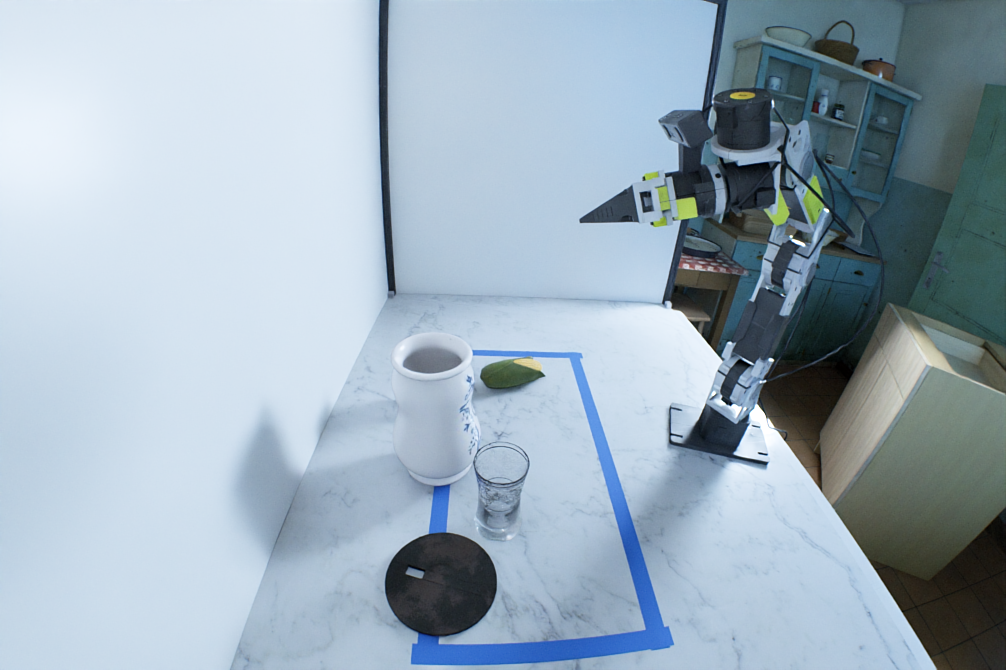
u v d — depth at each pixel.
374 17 0.800
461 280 1.243
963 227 1.439
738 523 0.588
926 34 1.553
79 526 0.193
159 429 0.294
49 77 0.150
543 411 0.815
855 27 1.767
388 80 0.933
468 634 0.429
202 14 0.281
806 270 0.562
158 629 0.250
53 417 0.183
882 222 2.148
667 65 0.951
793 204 0.493
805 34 1.630
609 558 0.535
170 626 0.266
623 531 0.577
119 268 0.245
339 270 0.785
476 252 1.200
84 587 0.185
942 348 1.280
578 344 1.055
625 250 1.227
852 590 0.463
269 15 0.396
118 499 0.236
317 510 0.560
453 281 1.243
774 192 0.377
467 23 0.875
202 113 0.321
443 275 1.230
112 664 0.189
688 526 0.585
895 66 1.671
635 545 0.555
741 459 0.714
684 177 0.408
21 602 0.133
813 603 0.454
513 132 1.030
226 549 0.380
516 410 0.812
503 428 0.763
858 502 1.221
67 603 0.167
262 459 0.485
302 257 0.607
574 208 1.151
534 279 1.258
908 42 1.699
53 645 0.146
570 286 1.279
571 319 1.176
